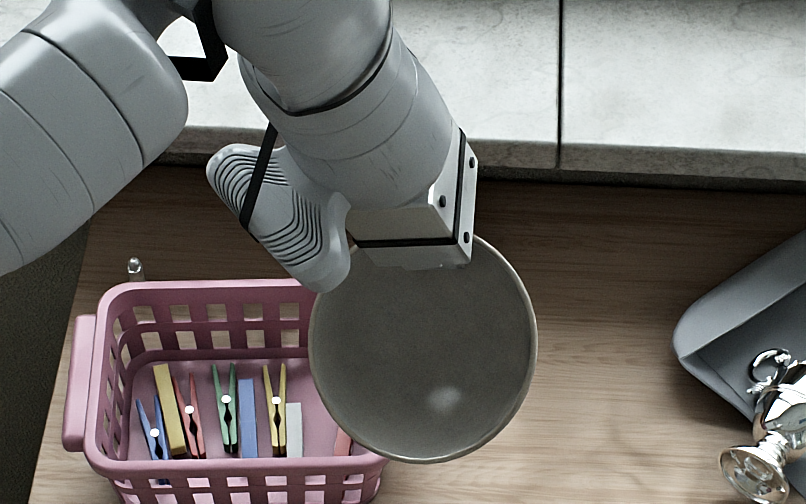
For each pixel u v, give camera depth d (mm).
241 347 1343
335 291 990
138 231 1431
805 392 1259
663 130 1297
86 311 1381
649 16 1371
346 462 1202
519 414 1322
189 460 1203
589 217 1441
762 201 1452
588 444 1305
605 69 1335
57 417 1320
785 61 1341
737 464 1268
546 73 1333
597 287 1396
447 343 1014
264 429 1309
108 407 1263
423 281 1008
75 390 1240
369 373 1007
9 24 1366
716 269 1407
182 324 1323
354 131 788
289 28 681
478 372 1002
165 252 1418
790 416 1252
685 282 1399
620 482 1285
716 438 1308
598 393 1333
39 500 1275
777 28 1363
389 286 1008
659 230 1432
